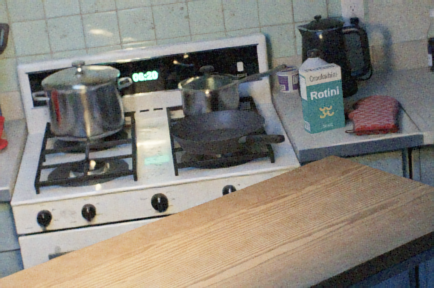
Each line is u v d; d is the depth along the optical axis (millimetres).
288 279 2130
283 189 2563
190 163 2998
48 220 2964
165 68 3475
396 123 3098
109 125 3271
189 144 3024
